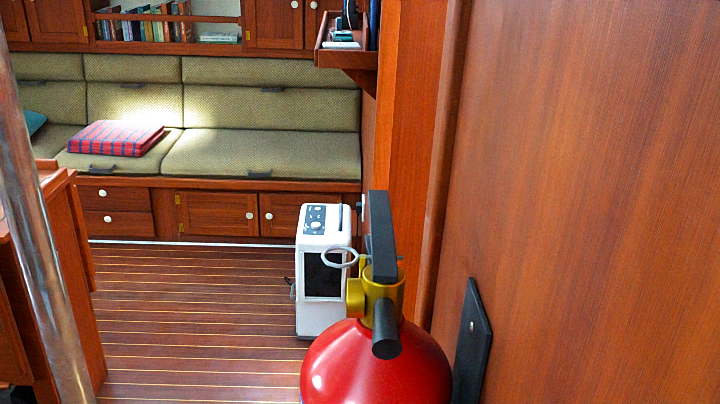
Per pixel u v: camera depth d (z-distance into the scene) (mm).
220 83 2756
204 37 2722
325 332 393
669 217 157
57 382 1254
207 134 2725
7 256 1284
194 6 2857
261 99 2778
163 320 2097
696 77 146
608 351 191
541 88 264
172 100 2767
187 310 2156
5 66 947
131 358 1909
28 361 1435
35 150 2470
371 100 1872
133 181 2431
